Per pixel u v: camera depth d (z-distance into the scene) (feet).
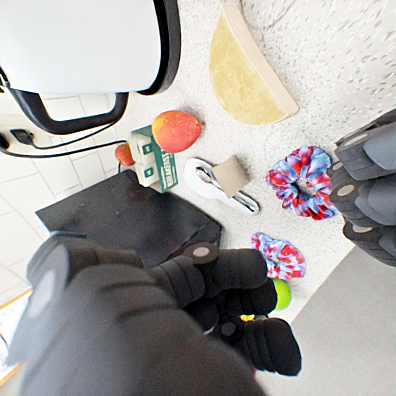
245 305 0.359
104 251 0.215
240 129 1.015
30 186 1.659
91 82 0.906
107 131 1.925
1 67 0.762
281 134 0.887
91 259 0.193
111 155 2.067
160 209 1.557
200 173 1.323
